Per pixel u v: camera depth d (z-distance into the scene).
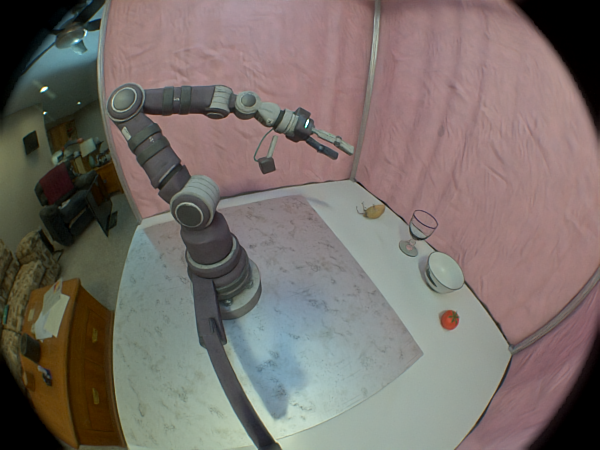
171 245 0.509
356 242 0.592
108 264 1.154
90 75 0.863
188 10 0.197
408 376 0.274
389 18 0.329
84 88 1.117
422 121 0.485
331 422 0.216
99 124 2.912
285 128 0.269
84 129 2.591
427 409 0.200
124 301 0.336
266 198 0.761
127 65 0.237
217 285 0.304
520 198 0.235
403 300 0.429
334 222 0.665
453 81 0.300
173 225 0.581
